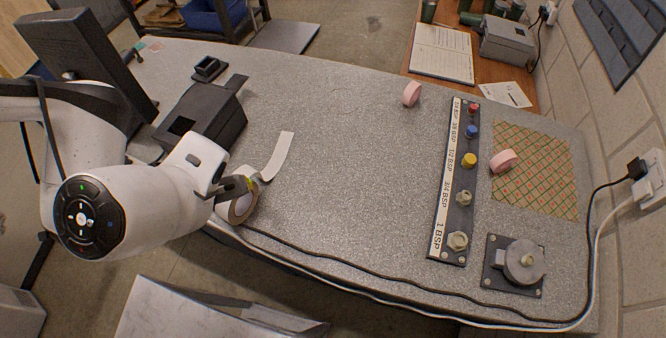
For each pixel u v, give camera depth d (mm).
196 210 284
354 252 536
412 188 610
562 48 904
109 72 466
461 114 705
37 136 1216
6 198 1036
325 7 2845
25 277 1157
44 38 447
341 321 1241
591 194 570
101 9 2738
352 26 2607
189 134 319
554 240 517
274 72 839
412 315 1241
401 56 2326
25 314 947
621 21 516
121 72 493
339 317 1253
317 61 860
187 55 925
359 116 729
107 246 164
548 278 472
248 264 1409
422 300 477
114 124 235
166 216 222
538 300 450
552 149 652
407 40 2462
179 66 891
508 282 473
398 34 2519
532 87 1095
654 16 390
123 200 176
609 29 578
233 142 685
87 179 164
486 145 667
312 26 2498
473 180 597
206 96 623
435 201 590
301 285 1347
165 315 469
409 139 684
